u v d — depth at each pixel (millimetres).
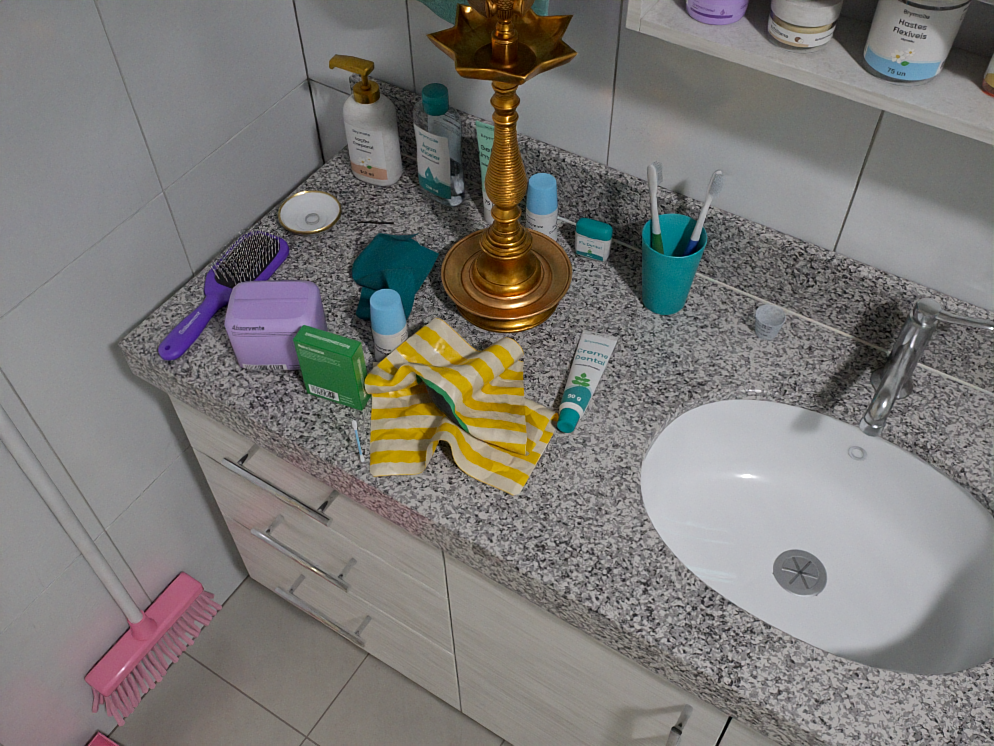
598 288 1232
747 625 942
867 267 1109
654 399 1119
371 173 1345
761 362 1152
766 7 934
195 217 1361
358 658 1811
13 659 1418
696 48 913
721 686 911
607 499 1034
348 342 1052
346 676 1789
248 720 1740
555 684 1212
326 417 1109
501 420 1068
